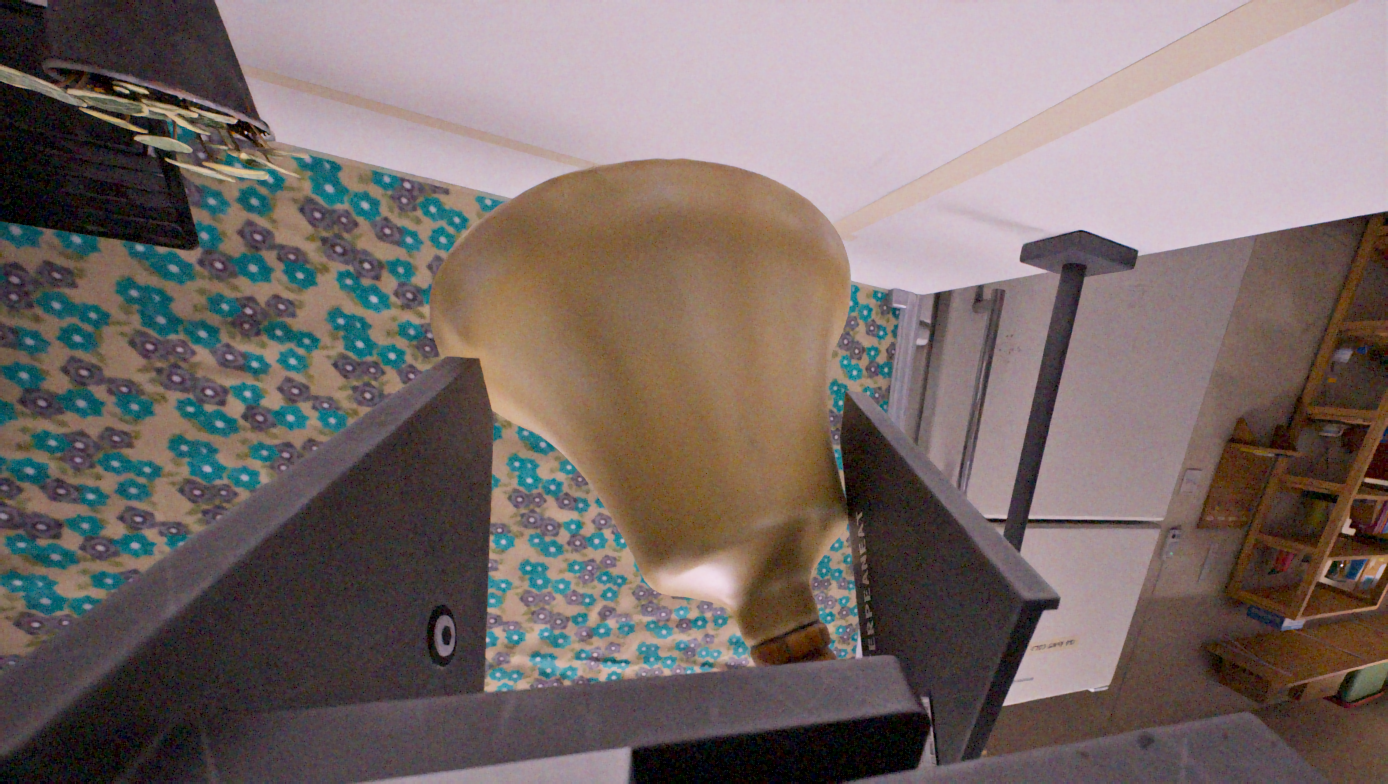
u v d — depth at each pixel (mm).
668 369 85
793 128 261
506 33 214
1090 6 159
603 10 191
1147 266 949
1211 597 2871
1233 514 2642
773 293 91
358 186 417
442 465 72
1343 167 228
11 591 414
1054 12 163
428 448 68
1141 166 251
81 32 178
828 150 280
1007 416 934
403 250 441
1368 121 195
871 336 645
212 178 385
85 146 260
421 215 439
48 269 368
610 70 231
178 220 279
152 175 270
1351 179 237
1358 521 2720
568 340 82
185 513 441
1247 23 156
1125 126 220
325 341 440
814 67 208
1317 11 149
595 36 208
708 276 83
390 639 58
